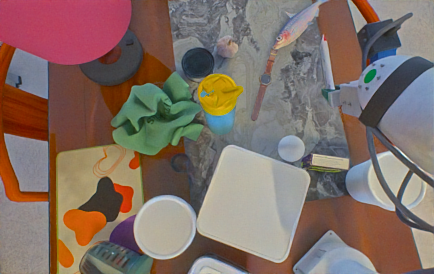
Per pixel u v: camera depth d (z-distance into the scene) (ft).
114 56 2.186
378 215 2.026
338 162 1.853
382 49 1.135
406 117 0.748
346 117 2.191
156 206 1.647
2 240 4.570
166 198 1.641
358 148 2.136
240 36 2.329
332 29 2.364
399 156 0.785
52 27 1.221
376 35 1.075
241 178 1.830
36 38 1.266
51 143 2.158
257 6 2.392
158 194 2.070
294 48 2.302
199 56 2.184
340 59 2.302
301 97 2.207
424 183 1.651
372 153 0.871
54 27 1.227
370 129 0.884
